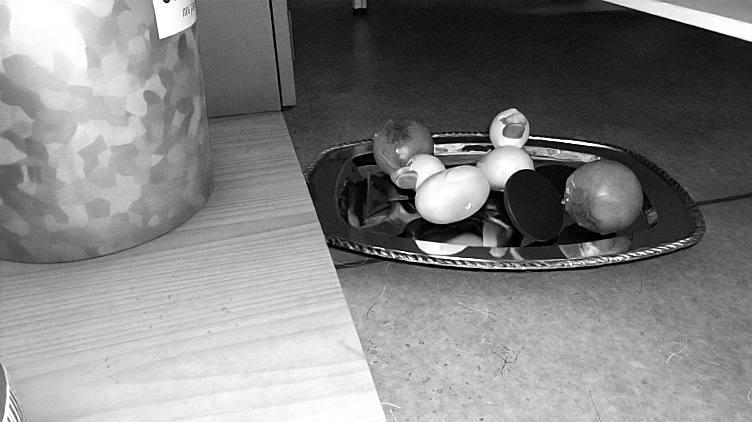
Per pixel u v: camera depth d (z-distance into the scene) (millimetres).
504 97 939
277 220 451
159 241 425
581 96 940
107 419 280
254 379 302
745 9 433
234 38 619
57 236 385
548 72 1068
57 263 400
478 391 385
